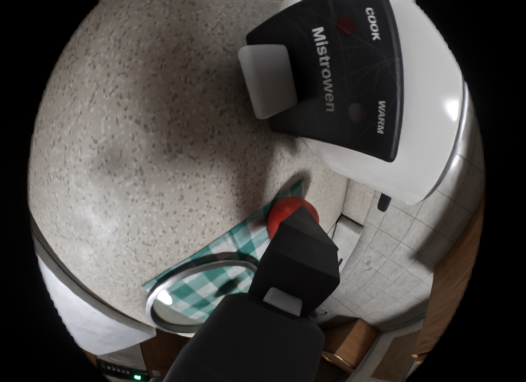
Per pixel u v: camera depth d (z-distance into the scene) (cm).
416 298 18.6
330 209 35.5
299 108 6.8
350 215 44.0
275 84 5.2
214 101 9.7
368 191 34.5
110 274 7.0
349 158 8.2
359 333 46.1
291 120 7.8
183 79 7.6
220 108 10.2
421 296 16.3
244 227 16.3
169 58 6.2
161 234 10.3
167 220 10.4
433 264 14.0
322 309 100.0
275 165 16.2
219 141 11.2
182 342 118.3
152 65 5.7
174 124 8.5
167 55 6.0
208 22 6.3
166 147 8.7
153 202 9.2
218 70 8.8
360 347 37.1
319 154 11.2
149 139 7.7
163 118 7.8
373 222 36.7
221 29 7.2
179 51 6.4
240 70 9.9
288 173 18.2
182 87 7.8
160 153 8.5
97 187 5.6
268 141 14.4
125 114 5.9
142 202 8.5
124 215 7.7
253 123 12.6
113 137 5.7
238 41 8.5
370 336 39.7
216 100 9.8
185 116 8.8
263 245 20.2
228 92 10.1
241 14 7.2
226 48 8.3
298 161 18.7
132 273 8.8
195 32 6.3
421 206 19.2
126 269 8.3
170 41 5.6
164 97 7.3
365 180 9.1
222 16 6.6
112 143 5.8
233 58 9.0
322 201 29.2
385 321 34.6
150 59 5.4
